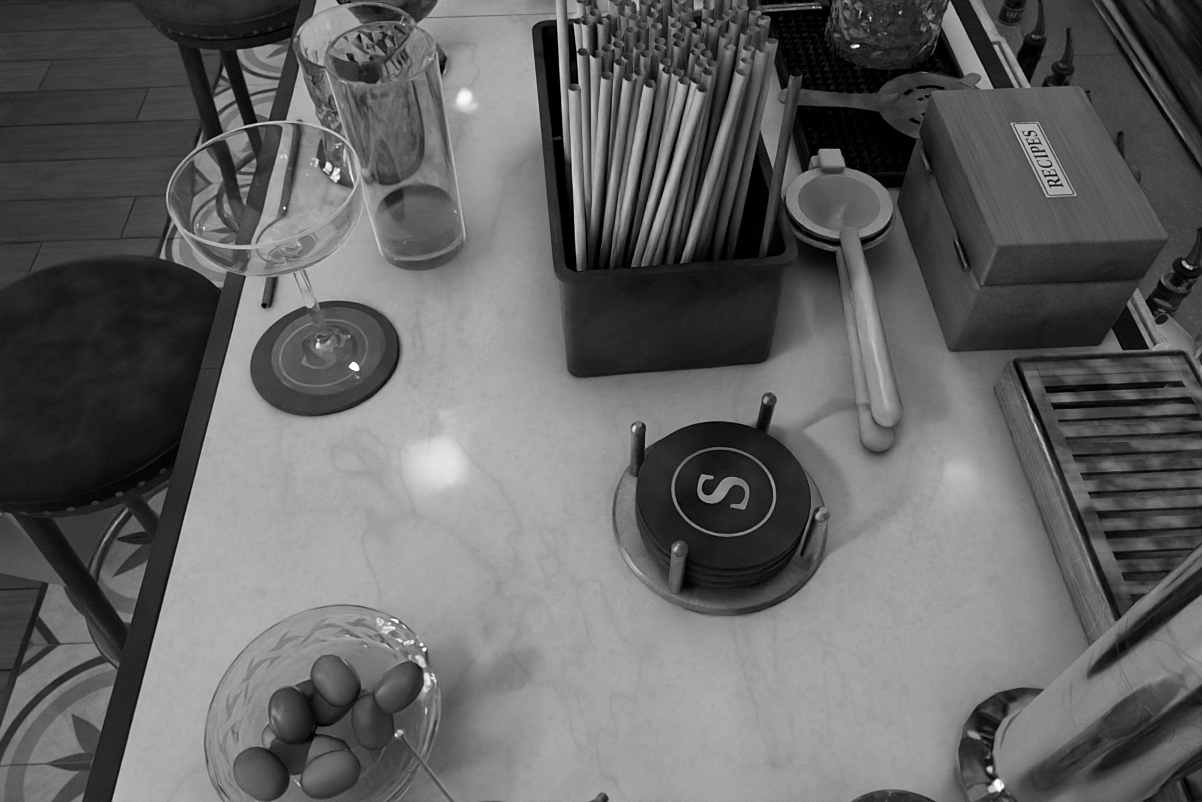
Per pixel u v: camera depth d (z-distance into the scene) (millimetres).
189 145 2396
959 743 448
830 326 615
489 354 604
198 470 553
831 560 513
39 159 2368
